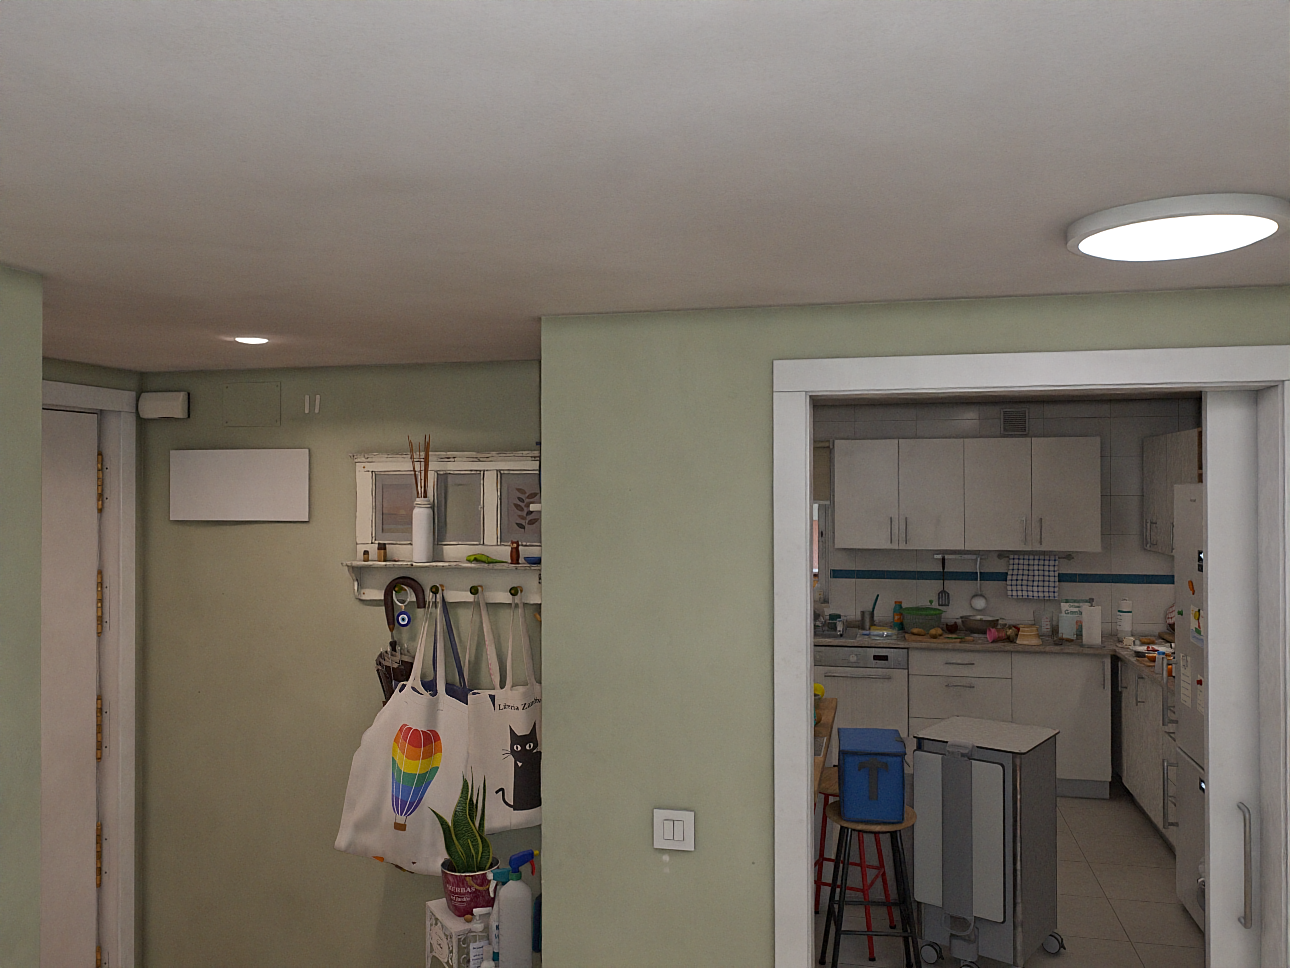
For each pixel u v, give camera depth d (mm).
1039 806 3912
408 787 3028
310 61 950
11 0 831
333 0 832
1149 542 6150
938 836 3824
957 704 6167
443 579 3223
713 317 2277
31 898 1871
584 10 850
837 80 997
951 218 1510
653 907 2296
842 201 1419
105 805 3392
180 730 3454
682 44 915
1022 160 1242
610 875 2319
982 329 2148
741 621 2257
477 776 3062
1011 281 1974
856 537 6554
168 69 968
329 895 3325
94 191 1365
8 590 1824
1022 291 2075
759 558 2249
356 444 3316
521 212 1473
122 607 3387
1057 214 1489
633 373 2317
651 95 1034
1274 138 1165
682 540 2288
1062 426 6590
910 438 6802
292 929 3354
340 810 3319
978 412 6706
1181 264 1825
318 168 1269
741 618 2257
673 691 2290
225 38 902
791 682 2220
